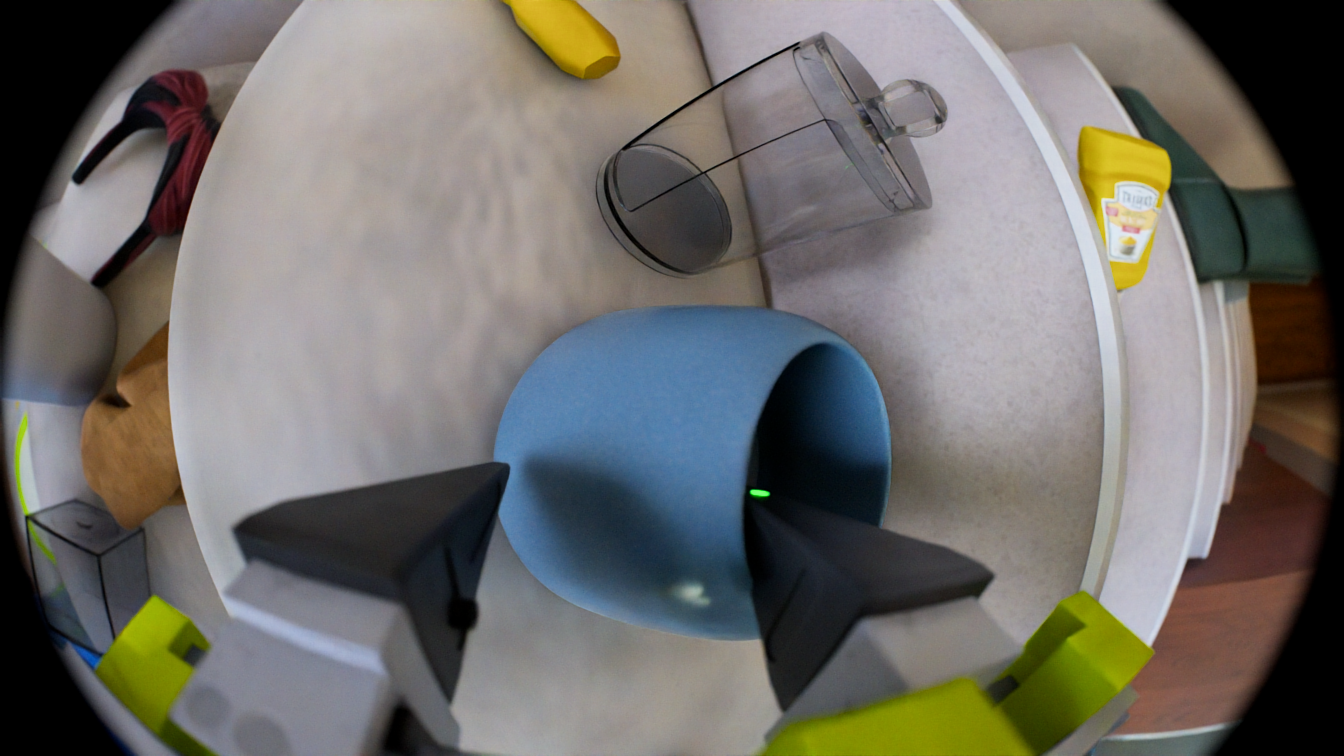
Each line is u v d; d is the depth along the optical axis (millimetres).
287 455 76
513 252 123
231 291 64
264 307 71
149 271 103
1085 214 97
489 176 116
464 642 54
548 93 130
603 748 127
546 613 122
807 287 209
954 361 159
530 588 120
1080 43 121
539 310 130
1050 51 159
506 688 107
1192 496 162
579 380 97
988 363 147
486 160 115
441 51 95
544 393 103
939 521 170
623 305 153
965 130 124
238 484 65
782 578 65
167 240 110
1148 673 208
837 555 55
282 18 83
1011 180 118
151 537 101
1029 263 123
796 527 68
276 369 75
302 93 64
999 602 144
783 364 84
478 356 115
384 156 90
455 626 50
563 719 118
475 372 115
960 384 158
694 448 75
